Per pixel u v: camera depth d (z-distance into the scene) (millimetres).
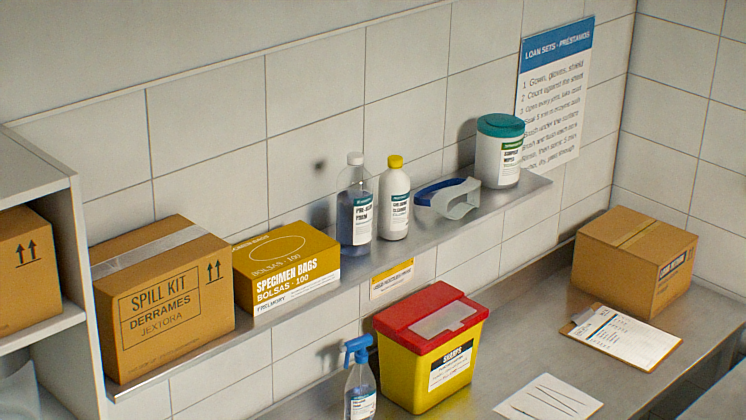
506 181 2702
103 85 1915
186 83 2054
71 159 1921
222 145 2179
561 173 3224
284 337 2540
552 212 3268
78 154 1928
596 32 3089
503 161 2671
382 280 2741
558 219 3311
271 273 2141
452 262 2956
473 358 2811
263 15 2136
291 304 2199
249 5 2100
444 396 2780
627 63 3288
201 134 2127
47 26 1789
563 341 3045
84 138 1925
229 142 2190
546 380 2866
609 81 3244
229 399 2473
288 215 2399
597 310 3191
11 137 1733
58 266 1748
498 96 2837
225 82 2125
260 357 2501
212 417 2452
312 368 2662
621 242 3176
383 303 2786
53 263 1665
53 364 1911
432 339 2624
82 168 1945
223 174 2210
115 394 1908
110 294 1854
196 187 2167
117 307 1861
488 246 3065
